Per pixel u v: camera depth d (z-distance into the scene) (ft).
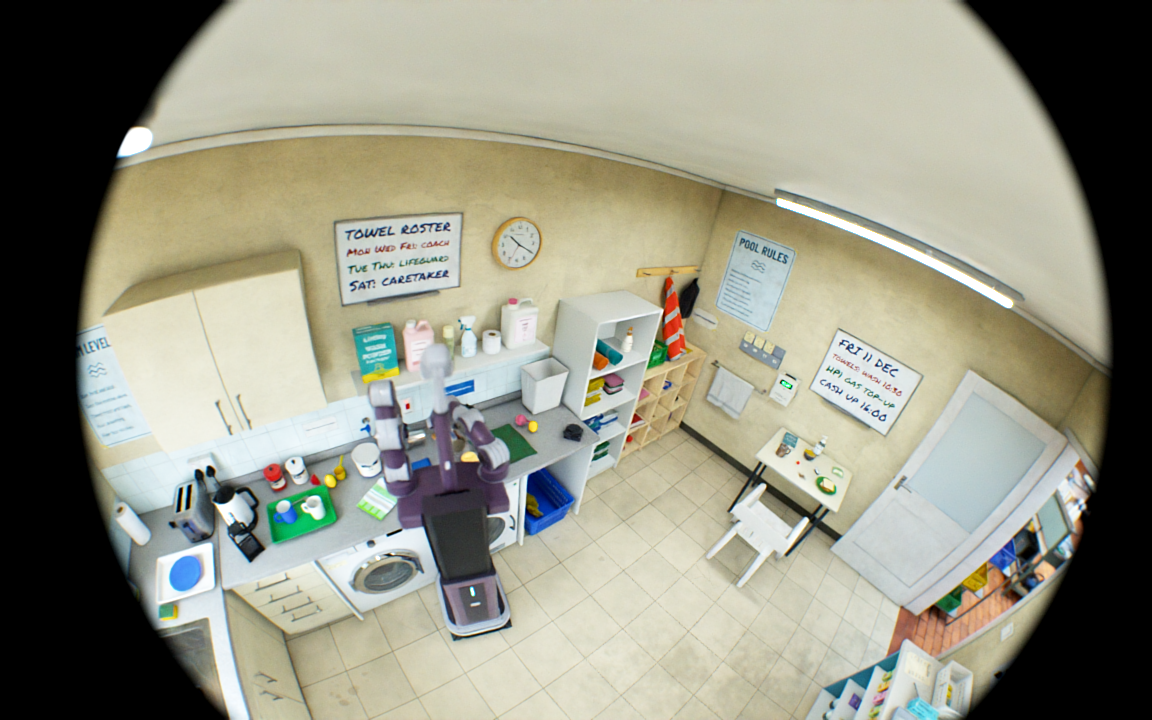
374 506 4.895
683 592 7.401
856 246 7.286
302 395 3.846
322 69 0.965
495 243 5.831
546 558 7.760
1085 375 3.262
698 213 9.424
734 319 10.491
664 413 11.494
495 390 7.683
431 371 2.986
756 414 10.586
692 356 10.976
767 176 3.552
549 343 8.115
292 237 3.649
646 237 8.505
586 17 0.631
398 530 5.072
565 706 4.810
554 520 8.767
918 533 6.510
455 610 4.803
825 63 0.542
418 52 0.927
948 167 0.755
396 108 2.343
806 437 9.417
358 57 0.897
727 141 2.084
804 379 9.178
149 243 2.172
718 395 11.154
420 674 4.745
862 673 4.189
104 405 2.107
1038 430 4.011
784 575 7.931
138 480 2.721
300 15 0.456
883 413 7.528
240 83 0.849
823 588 7.528
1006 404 4.673
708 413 11.983
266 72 0.817
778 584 7.681
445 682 4.751
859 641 6.003
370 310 4.988
